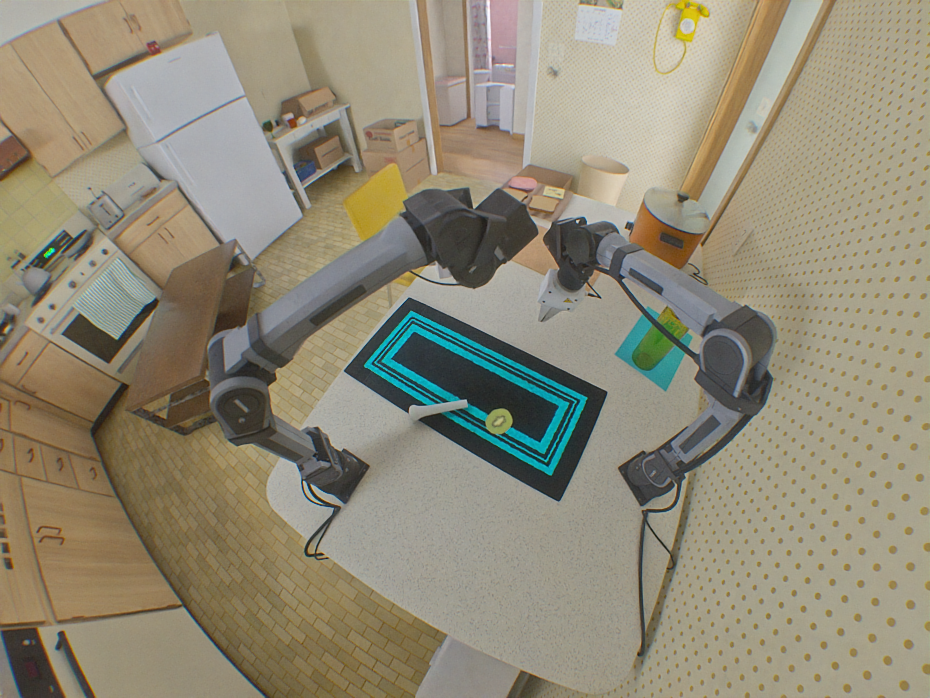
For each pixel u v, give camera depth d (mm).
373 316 1776
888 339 210
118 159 1162
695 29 957
